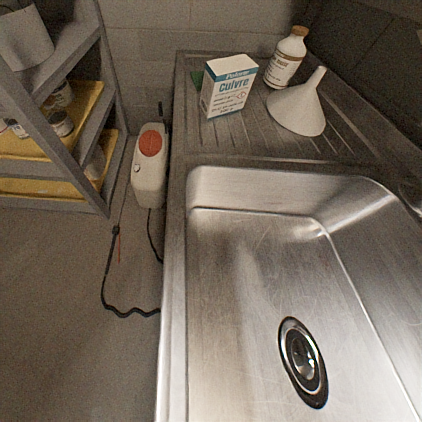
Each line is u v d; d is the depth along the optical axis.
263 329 0.371
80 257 0.822
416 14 0.406
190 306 0.393
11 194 0.888
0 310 0.703
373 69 0.491
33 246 0.850
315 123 0.458
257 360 0.343
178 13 0.737
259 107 0.547
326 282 0.422
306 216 0.522
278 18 0.724
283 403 0.312
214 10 0.720
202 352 0.349
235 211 0.530
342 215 0.451
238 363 0.341
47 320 0.686
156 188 0.773
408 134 0.412
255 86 0.622
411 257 0.326
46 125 0.453
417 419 0.302
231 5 0.704
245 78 0.449
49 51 0.531
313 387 0.323
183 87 0.609
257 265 0.443
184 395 0.198
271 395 0.317
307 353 0.348
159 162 0.818
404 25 0.427
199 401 0.312
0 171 0.615
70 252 0.835
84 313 0.700
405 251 0.335
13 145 0.688
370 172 0.391
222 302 0.398
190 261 0.448
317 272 0.435
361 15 0.529
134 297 0.732
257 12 0.714
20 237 0.875
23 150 0.673
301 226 0.505
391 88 0.448
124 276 0.778
